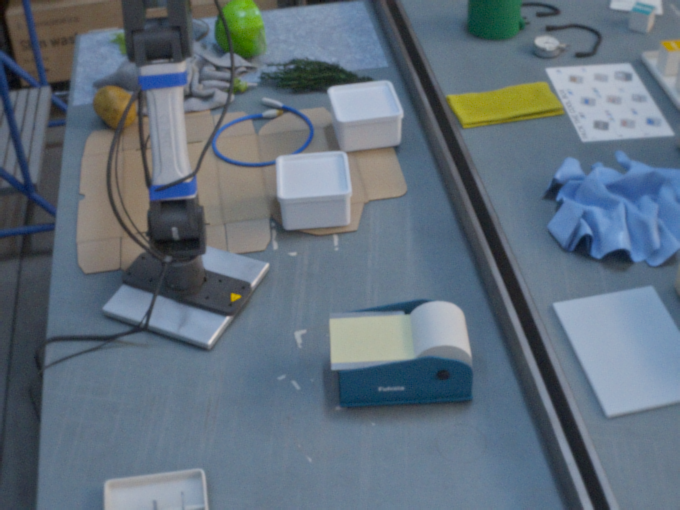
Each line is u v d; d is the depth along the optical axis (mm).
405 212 1690
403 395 1367
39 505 1266
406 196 1722
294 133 1868
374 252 1617
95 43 2168
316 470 1302
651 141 1824
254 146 1842
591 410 1358
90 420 1374
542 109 1881
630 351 1426
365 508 1255
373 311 1411
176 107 1421
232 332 1494
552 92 1955
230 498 1272
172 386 1417
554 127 1864
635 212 1582
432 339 1337
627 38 2113
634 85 1969
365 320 1397
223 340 1482
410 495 1267
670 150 1802
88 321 1520
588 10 2210
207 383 1420
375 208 1700
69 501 1271
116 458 1323
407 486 1278
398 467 1301
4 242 3021
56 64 3344
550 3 2237
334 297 1543
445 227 1657
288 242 1642
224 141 1858
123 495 1274
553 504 1247
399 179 1753
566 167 1687
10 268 2930
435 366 1332
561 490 1262
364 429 1350
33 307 2801
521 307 1479
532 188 1728
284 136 1862
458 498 1261
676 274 1555
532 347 1446
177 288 1512
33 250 2987
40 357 2654
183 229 1463
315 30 2165
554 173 1758
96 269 1604
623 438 1320
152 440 1345
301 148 1819
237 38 2020
